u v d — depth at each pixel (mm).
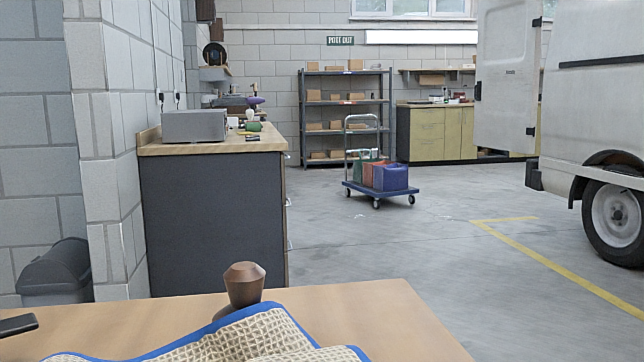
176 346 364
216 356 353
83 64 1524
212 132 2007
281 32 6831
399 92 7266
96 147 1579
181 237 1999
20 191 2062
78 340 402
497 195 4950
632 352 1969
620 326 2187
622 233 2879
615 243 2938
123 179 1691
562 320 2259
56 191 2086
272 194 2026
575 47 3165
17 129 2015
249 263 377
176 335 409
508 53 3930
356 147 7320
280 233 2063
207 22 4687
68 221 2117
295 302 469
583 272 2841
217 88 6837
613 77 2820
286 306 461
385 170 4426
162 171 1936
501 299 2503
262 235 2052
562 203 4551
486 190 5205
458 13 7243
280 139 2113
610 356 1944
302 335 377
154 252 1993
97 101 1552
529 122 3739
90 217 1616
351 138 7281
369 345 387
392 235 3654
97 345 394
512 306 2419
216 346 354
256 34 6782
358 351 327
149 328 422
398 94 7270
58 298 1829
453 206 4522
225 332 353
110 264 1658
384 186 4452
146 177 1931
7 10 1924
